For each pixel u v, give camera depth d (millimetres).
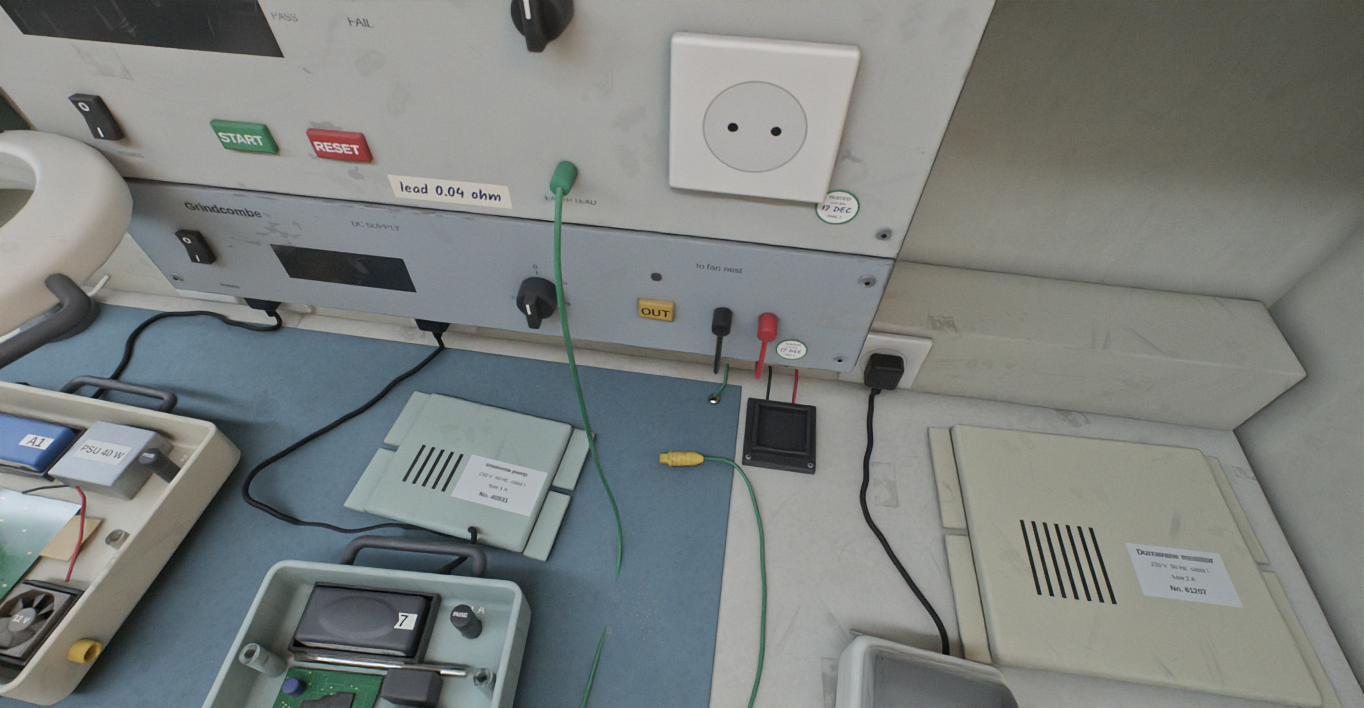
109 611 549
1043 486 654
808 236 369
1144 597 583
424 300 471
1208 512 637
